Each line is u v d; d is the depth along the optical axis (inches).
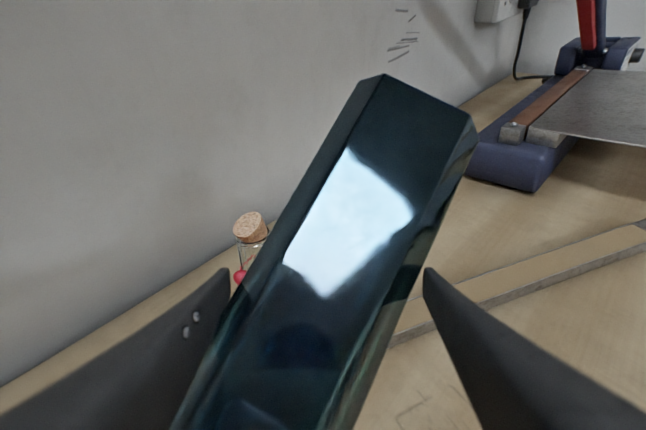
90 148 11.64
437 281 5.27
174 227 14.57
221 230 16.31
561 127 18.32
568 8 33.93
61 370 11.84
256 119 15.95
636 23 32.03
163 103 12.86
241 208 16.78
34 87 10.30
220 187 15.59
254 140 16.19
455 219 17.44
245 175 16.39
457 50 27.98
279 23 15.44
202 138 14.32
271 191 17.86
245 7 14.11
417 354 11.68
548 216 17.38
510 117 21.87
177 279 15.39
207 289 4.94
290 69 16.56
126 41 11.52
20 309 11.64
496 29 32.14
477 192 19.32
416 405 10.40
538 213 17.60
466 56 29.42
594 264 14.28
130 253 13.57
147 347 3.49
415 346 11.91
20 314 11.68
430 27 24.22
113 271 13.32
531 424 2.88
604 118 18.97
